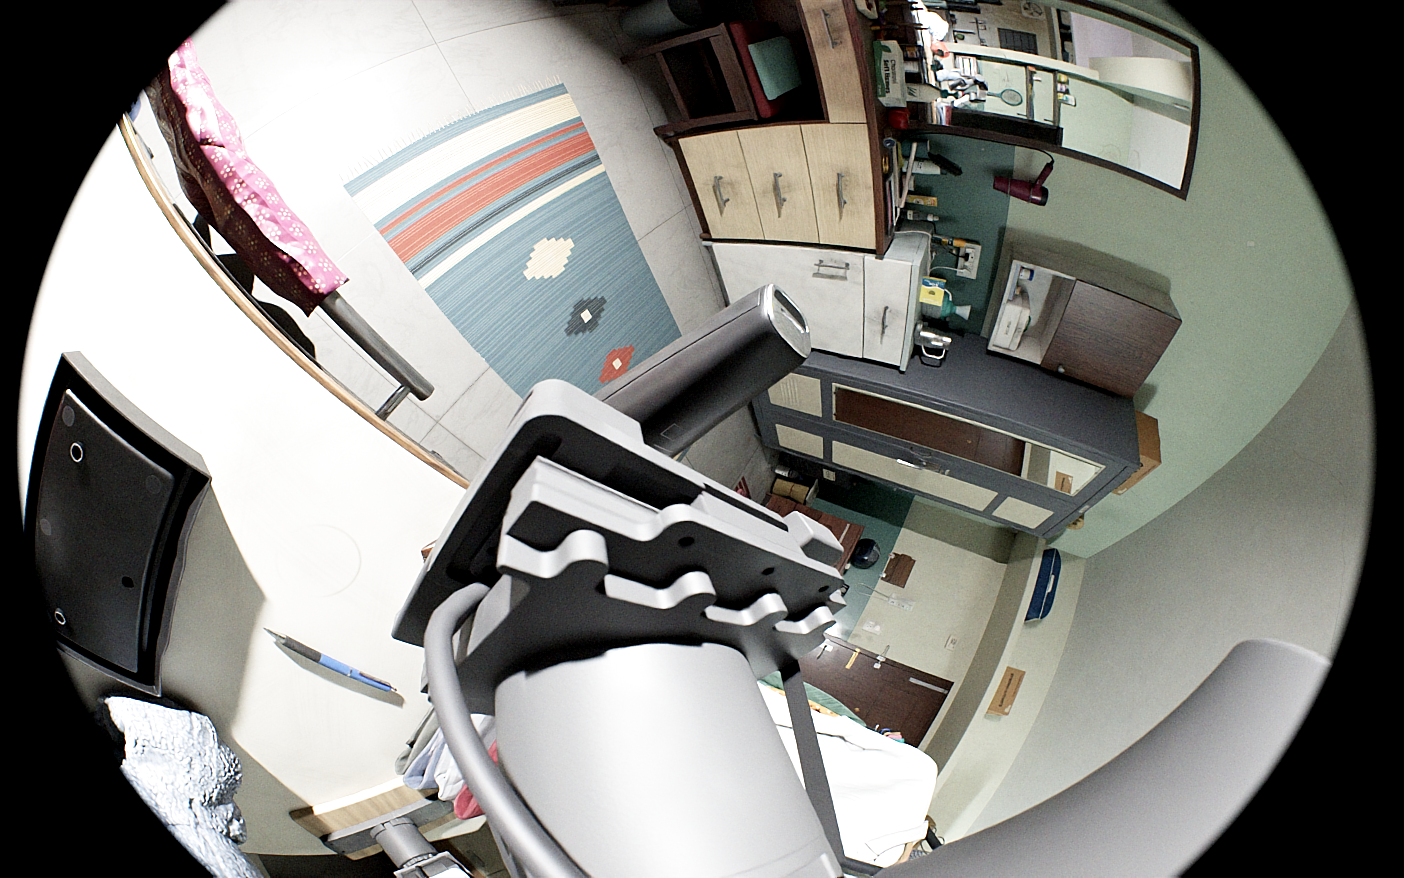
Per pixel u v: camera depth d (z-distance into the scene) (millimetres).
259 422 124
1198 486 1048
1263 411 497
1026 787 1178
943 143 897
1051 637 2027
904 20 513
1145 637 1070
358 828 149
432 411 858
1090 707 1194
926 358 1512
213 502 104
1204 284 530
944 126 812
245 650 115
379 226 569
